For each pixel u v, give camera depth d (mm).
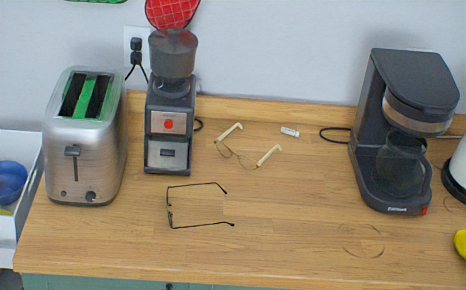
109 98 1261
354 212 1318
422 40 1482
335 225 1279
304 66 1524
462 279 1185
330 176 1412
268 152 1414
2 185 1545
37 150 1571
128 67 1528
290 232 1251
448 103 1174
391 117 1226
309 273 1165
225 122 1557
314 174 1414
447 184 1399
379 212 1324
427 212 1337
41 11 1445
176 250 1185
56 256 1148
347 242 1241
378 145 1411
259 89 1561
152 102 1272
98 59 1516
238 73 1536
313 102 1582
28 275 1193
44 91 1568
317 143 1515
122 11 1444
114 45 1494
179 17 1402
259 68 1528
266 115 1562
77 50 1502
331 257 1204
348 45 1491
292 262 1184
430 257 1226
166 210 1274
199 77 1543
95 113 1339
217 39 1484
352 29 1467
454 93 1208
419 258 1221
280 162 1440
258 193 1343
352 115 1561
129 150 1430
